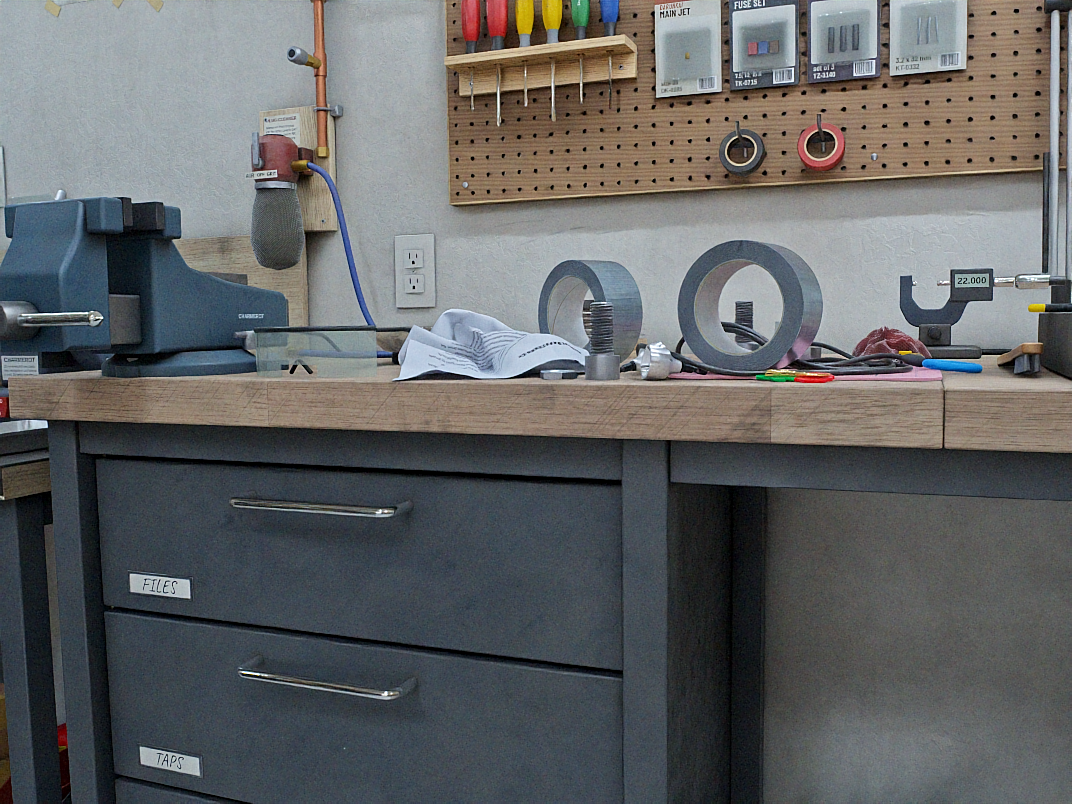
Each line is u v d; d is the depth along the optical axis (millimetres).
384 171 1533
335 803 976
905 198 1257
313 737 979
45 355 1324
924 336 1136
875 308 1283
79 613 1053
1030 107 1174
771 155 1292
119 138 1724
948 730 1293
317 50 1522
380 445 902
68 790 1447
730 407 744
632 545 814
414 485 911
